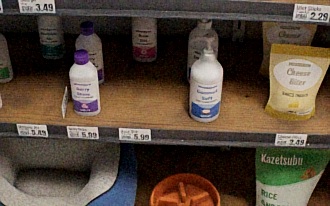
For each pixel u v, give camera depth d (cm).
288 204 141.3
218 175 162.3
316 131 119.3
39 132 121.0
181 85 129.8
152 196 145.3
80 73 114.4
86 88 116.6
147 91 128.2
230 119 121.9
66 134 121.4
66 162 155.8
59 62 135.7
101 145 150.6
